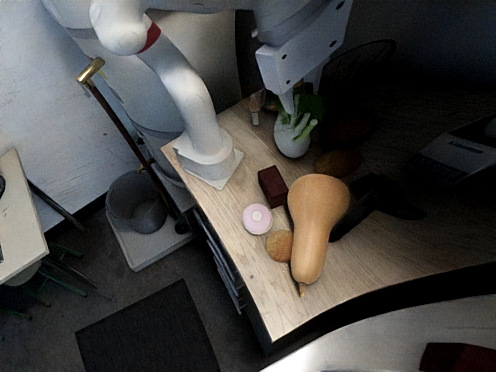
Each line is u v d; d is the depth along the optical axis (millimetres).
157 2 346
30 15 900
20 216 1242
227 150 629
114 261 1810
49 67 1117
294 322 520
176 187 1290
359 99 553
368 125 512
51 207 1854
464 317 419
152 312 1594
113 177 1767
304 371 495
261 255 600
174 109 856
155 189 1604
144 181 1607
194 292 1502
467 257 423
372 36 539
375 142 516
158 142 1076
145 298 1639
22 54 1037
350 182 516
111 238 1864
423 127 493
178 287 1553
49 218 1931
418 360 423
